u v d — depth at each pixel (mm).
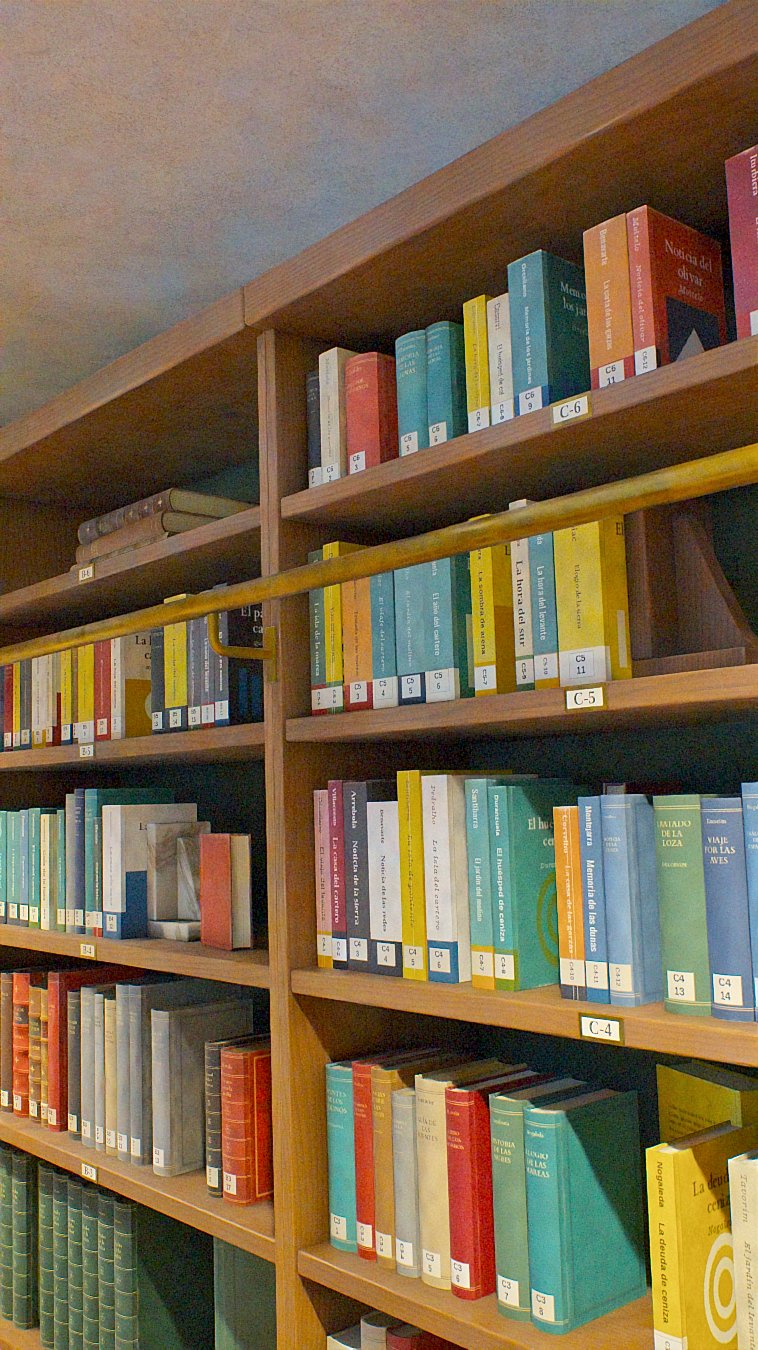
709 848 914
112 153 1416
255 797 1774
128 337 1975
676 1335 914
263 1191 1369
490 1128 1076
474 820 1103
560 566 1041
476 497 1230
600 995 986
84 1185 1625
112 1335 1549
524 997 1027
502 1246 1049
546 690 1004
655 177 1019
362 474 1198
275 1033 1252
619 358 1004
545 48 1240
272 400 1315
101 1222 1574
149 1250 1546
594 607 1011
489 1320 1036
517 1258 1038
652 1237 936
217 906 1454
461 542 961
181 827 1625
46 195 1508
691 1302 924
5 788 1941
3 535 1983
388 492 1200
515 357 1095
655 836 959
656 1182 935
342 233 1188
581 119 961
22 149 1401
